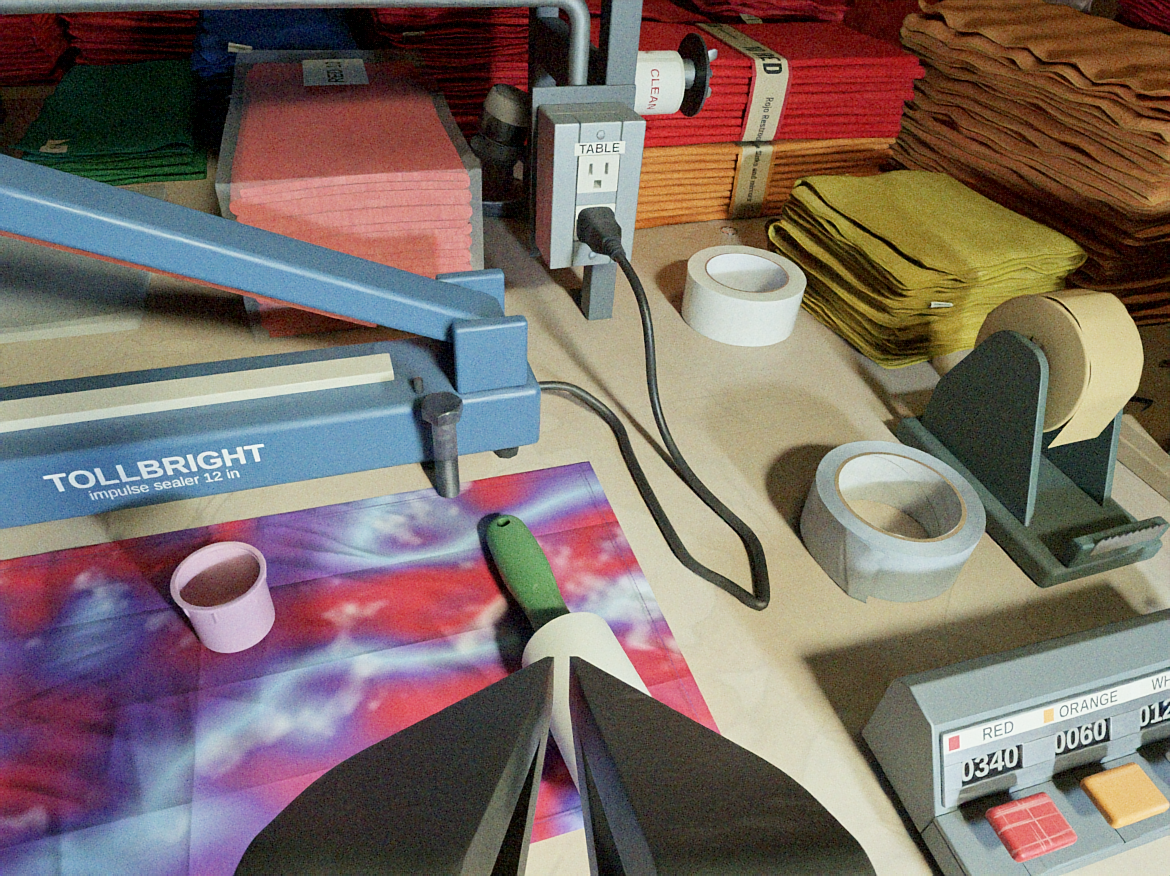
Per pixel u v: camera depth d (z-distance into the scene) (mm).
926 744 355
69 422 477
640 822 73
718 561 505
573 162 566
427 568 485
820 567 506
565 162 564
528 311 735
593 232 575
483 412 534
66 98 1018
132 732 389
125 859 343
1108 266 738
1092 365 473
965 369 551
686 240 877
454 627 452
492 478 552
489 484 547
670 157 853
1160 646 391
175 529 497
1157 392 695
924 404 656
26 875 334
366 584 472
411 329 500
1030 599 495
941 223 709
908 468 531
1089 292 506
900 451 533
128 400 486
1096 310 485
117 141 911
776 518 539
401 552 493
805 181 759
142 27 1184
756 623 468
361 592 467
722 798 78
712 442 599
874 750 399
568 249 612
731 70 812
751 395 651
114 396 489
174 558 478
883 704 385
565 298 758
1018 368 506
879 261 660
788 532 529
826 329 743
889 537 469
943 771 352
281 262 447
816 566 507
